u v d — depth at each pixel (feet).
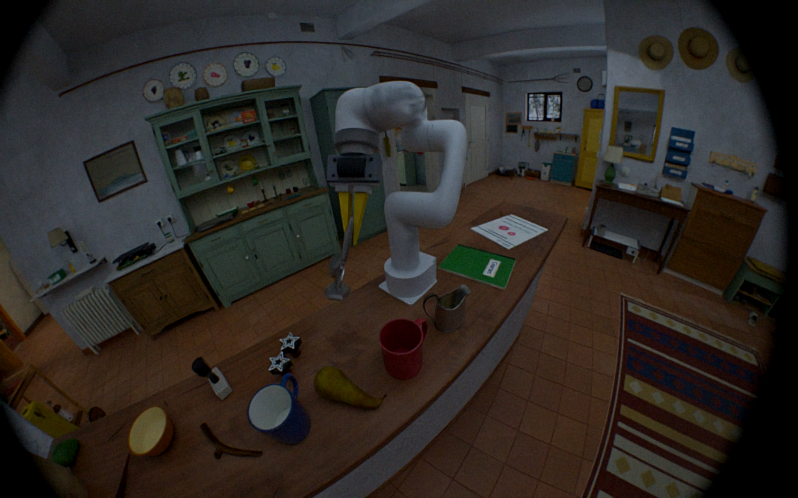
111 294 4.828
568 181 14.027
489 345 2.336
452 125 1.451
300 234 7.895
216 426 0.963
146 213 5.356
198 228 5.770
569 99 12.129
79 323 3.887
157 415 0.879
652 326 3.316
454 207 1.440
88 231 4.048
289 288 7.533
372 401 1.079
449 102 12.565
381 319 1.733
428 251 2.561
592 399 2.699
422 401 1.097
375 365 1.362
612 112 5.047
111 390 3.370
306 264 8.469
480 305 1.692
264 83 5.847
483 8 6.506
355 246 9.738
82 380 3.312
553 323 4.540
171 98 4.326
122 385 3.617
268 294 7.333
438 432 2.792
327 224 8.487
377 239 10.061
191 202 6.260
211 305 6.520
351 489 1.531
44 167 2.494
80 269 3.824
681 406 1.593
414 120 1.135
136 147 4.553
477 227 2.901
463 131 1.459
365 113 0.955
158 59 3.922
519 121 16.320
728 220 2.287
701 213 3.080
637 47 3.262
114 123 3.816
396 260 1.818
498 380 3.710
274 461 0.823
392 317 1.737
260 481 0.717
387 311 1.805
